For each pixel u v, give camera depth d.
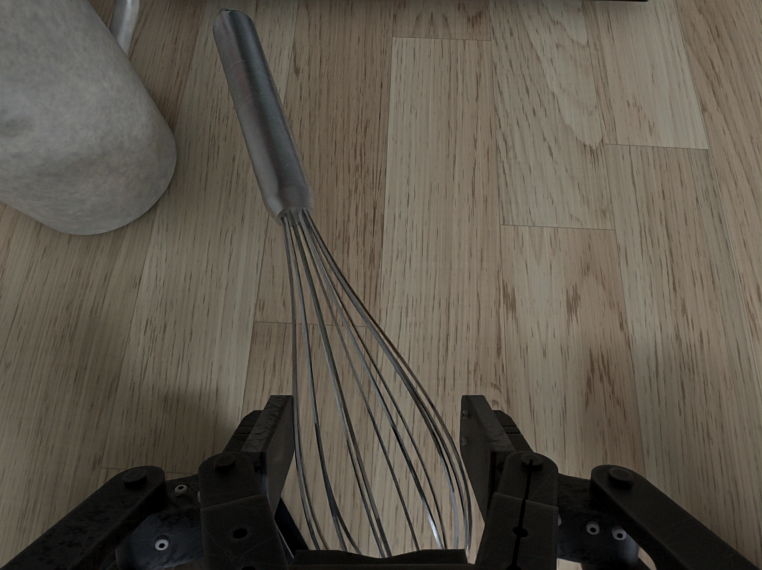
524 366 0.236
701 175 0.273
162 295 0.249
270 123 0.181
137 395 0.232
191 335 0.242
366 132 0.282
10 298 0.248
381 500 0.216
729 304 0.247
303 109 0.288
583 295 0.248
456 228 0.261
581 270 0.253
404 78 0.296
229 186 0.270
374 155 0.277
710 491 0.217
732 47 0.305
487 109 0.288
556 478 0.097
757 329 0.242
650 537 0.080
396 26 0.310
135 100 0.220
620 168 0.274
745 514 0.213
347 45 0.305
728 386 0.233
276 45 0.305
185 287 0.250
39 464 0.221
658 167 0.274
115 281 0.251
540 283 0.251
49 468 0.220
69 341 0.241
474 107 0.288
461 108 0.288
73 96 0.182
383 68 0.298
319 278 0.177
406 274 0.252
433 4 0.316
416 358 0.238
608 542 0.094
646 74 0.297
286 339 0.241
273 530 0.074
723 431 0.225
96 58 0.189
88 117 0.193
